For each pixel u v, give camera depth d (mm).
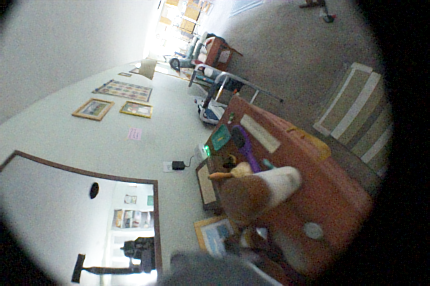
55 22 410
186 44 5781
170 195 435
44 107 485
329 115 462
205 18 3640
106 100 835
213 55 1452
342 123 373
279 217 172
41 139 337
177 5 4376
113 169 433
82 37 782
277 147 241
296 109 728
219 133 506
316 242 77
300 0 548
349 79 324
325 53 466
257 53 1216
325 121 487
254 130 326
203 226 278
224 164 366
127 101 960
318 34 488
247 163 322
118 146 551
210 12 3166
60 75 673
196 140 859
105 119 678
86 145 461
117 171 434
